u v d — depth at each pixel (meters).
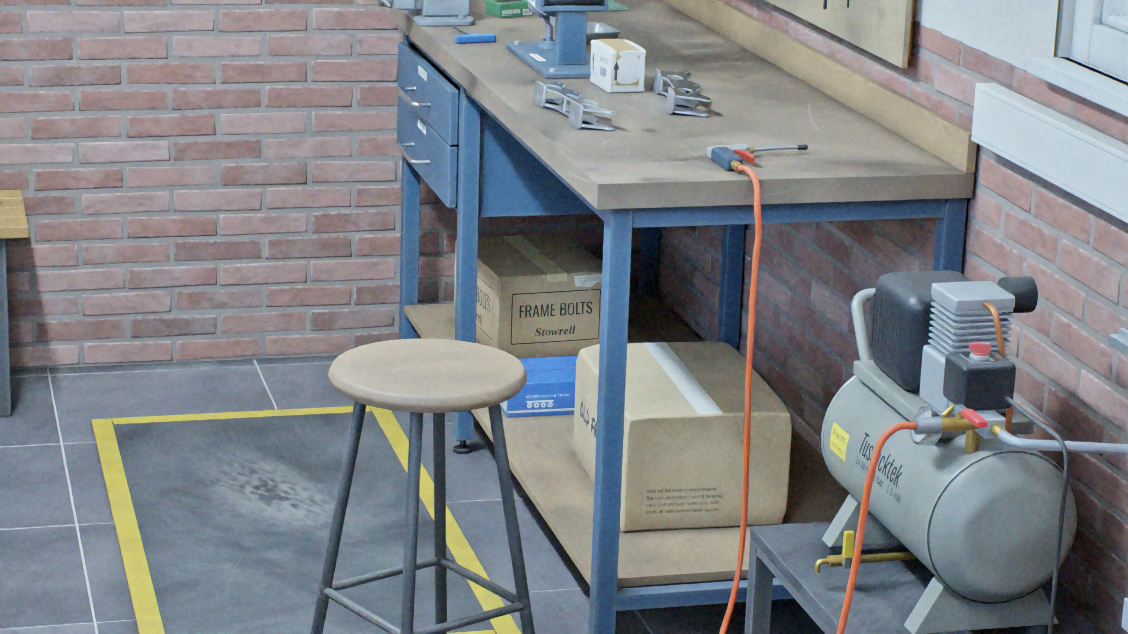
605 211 4.213
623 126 4.590
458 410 3.937
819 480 4.946
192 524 5.029
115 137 5.886
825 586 3.973
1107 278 3.853
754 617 4.233
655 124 4.616
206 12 5.855
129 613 4.603
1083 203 3.929
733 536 4.637
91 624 4.550
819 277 5.093
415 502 3.986
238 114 5.943
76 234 5.925
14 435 5.529
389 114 6.036
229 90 5.921
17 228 5.517
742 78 5.084
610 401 4.278
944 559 3.666
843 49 4.917
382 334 6.188
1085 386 3.940
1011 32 4.160
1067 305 3.993
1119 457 3.840
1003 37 4.191
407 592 4.002
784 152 4.420
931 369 3.801
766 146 4.387
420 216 6.129
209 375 5.989
